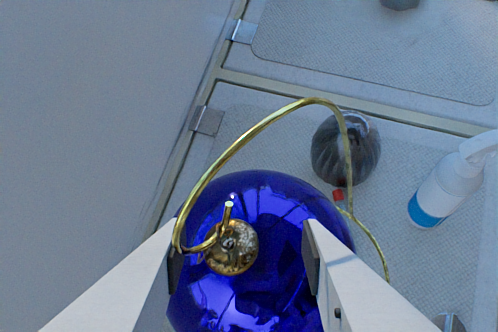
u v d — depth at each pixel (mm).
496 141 362
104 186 413
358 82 620
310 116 601
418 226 526
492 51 630
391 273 511
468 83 610
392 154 572
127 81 405
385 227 533
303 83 623
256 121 599
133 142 449
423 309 494
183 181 569
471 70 619
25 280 332
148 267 133
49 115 310
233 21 669
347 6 674
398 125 590
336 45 645
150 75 448
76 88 333
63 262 377
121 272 130
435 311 493
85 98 348
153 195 538
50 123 314
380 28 654
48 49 292
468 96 602
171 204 557
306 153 577
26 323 347
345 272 133
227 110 608
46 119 308
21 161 294
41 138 308
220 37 635
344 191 554
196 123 597
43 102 301
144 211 524
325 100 167
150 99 462
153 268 133
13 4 254
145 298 116
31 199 315
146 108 458
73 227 379
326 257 143
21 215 308
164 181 563
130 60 401
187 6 494
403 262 516
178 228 139
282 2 682
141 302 114
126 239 493
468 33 645
